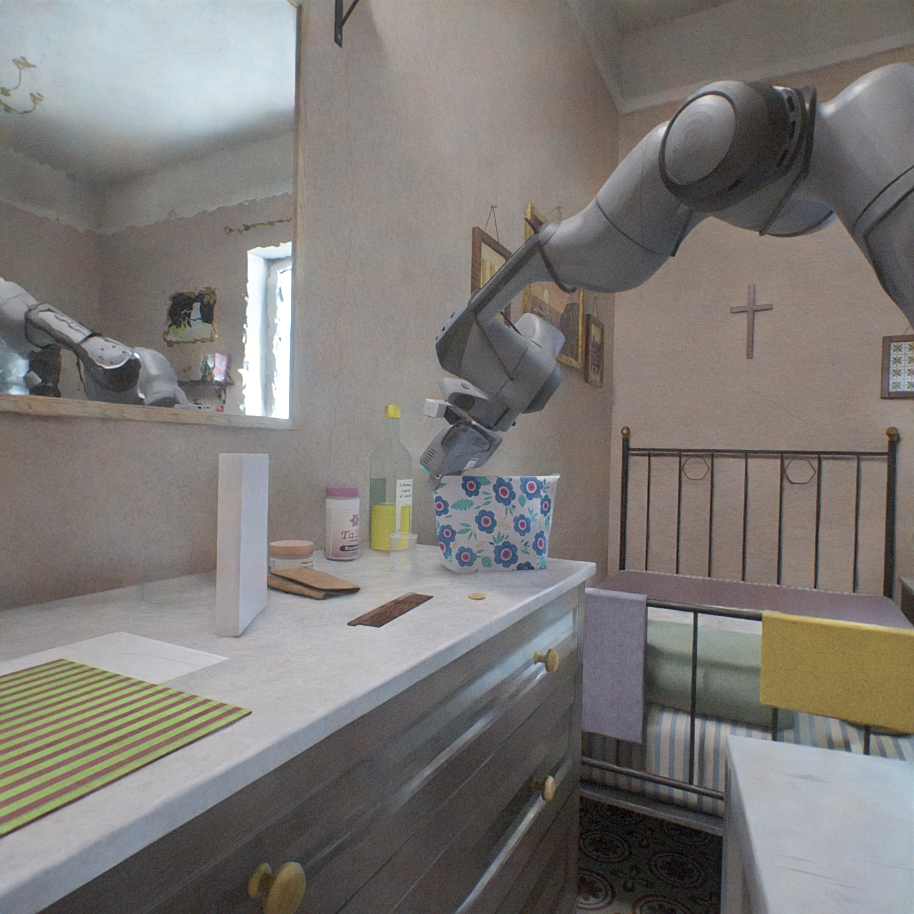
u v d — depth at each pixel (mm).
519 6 2080
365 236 1355
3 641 603
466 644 666
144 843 329
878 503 2793
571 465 2733
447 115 1664
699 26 3152
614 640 1364
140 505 895
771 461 2995
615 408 3348
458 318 829
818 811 516
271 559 944
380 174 1398
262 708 462
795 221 585
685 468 3179
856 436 2833
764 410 3010
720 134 505
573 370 2722
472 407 947
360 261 1341
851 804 528
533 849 917
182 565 960
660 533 3236
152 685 493
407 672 560
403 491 1203
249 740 410
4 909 270
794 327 2950
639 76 3292
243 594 653
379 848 555
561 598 1005
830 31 2884
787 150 498
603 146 3062
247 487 660
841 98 487
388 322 1442
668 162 550
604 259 692
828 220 603
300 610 746
